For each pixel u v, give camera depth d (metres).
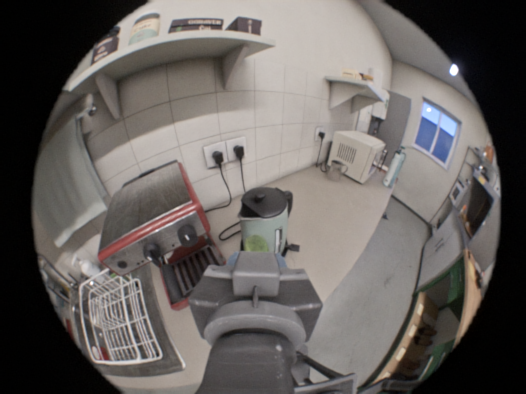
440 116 0.716
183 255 0.370
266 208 0.292
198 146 0.418
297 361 0.412
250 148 0.556
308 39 0.330
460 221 0.488
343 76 0.464
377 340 0.615
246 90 0.392
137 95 0.194
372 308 0.877
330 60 0.466
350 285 1.100
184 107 0.312
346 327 0.802
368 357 0.512
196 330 0.249
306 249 0.453
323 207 0.609
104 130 0.173
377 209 0.601
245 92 0.395
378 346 0.562
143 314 0.240
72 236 0.161
